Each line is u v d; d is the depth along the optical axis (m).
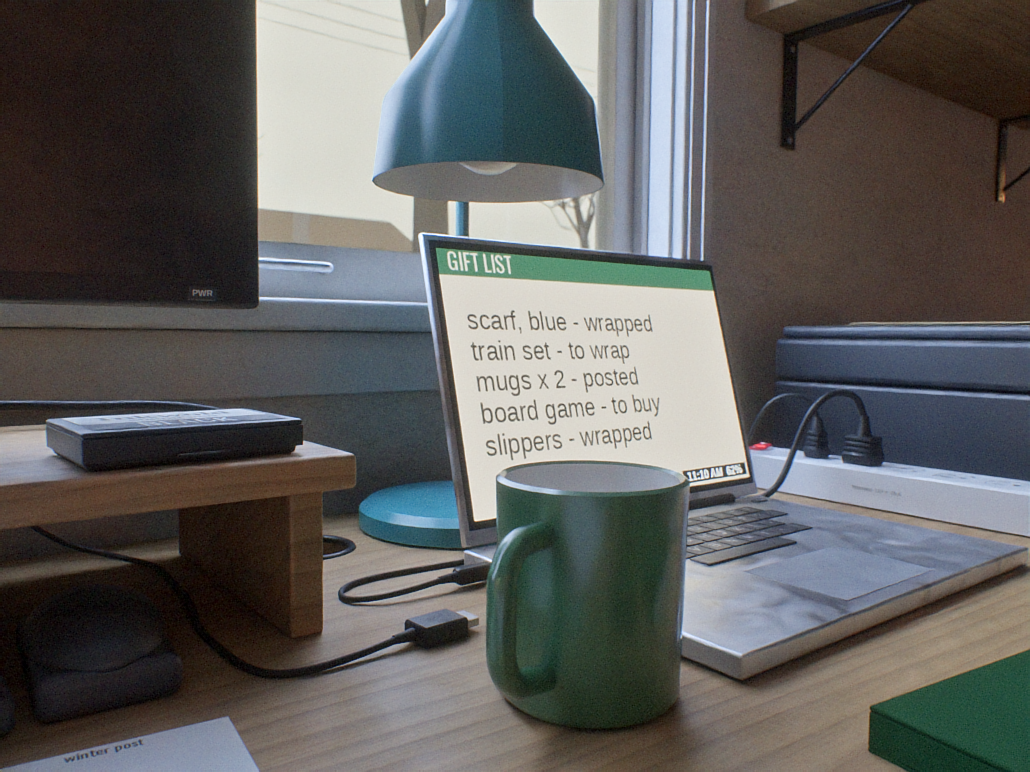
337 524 0.663
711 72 0.996
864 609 0.429
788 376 1.002
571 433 0.612
